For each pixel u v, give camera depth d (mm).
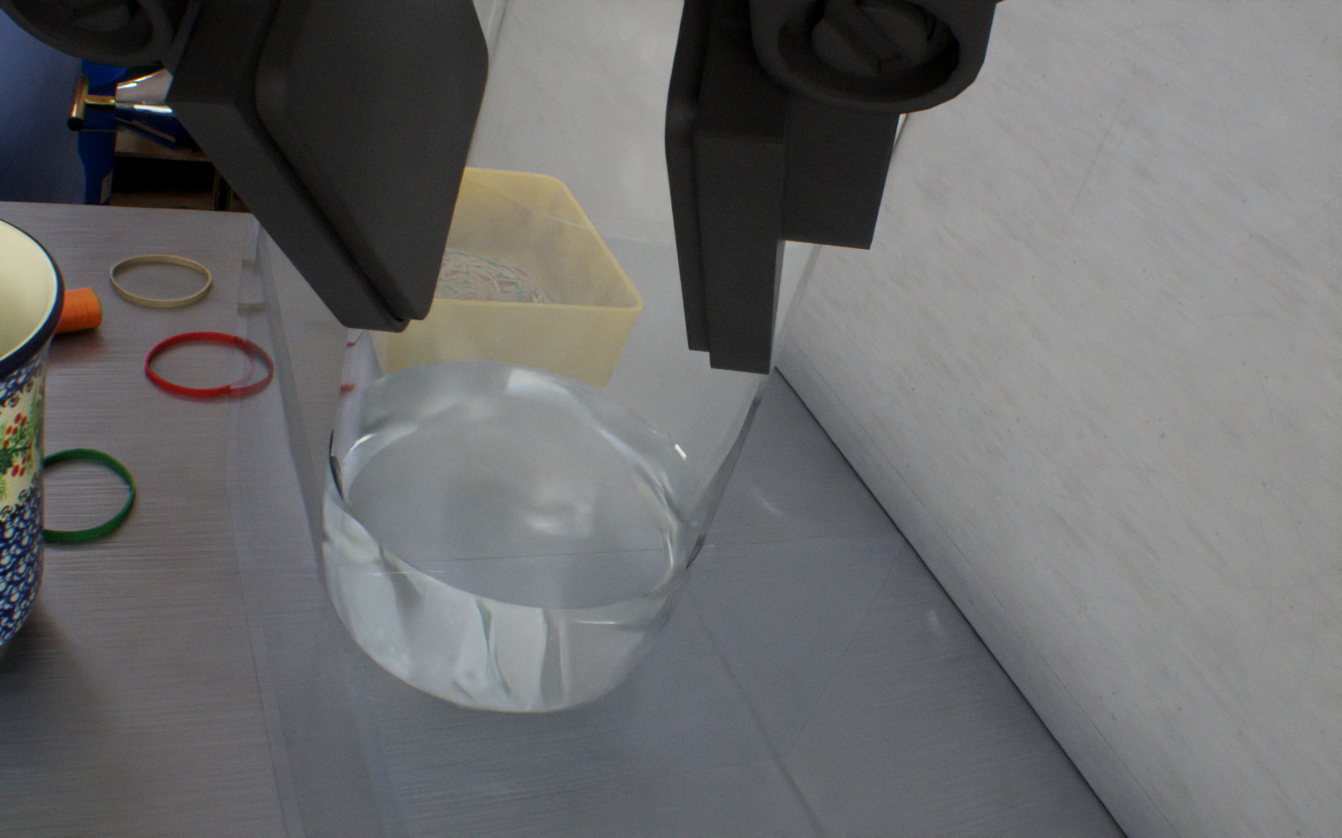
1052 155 415
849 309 528
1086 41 398
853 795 361
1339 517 310
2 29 617
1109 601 390
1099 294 396
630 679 376
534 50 912
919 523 483
